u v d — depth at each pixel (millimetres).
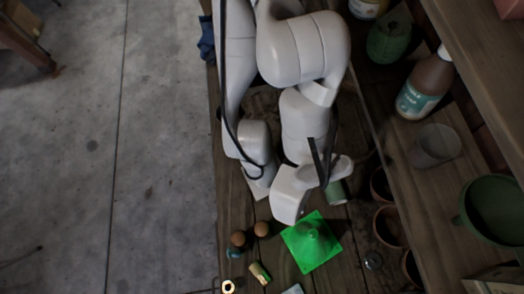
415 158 539
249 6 483
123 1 2625
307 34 278
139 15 2527
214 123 1009
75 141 2059
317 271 784
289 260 804
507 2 273
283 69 284
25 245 1785
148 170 1906
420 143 550
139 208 1805
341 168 382
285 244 822
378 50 589
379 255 775
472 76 265
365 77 623
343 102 989
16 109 2237
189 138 1972
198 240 1688
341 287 763
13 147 2094
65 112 2175
